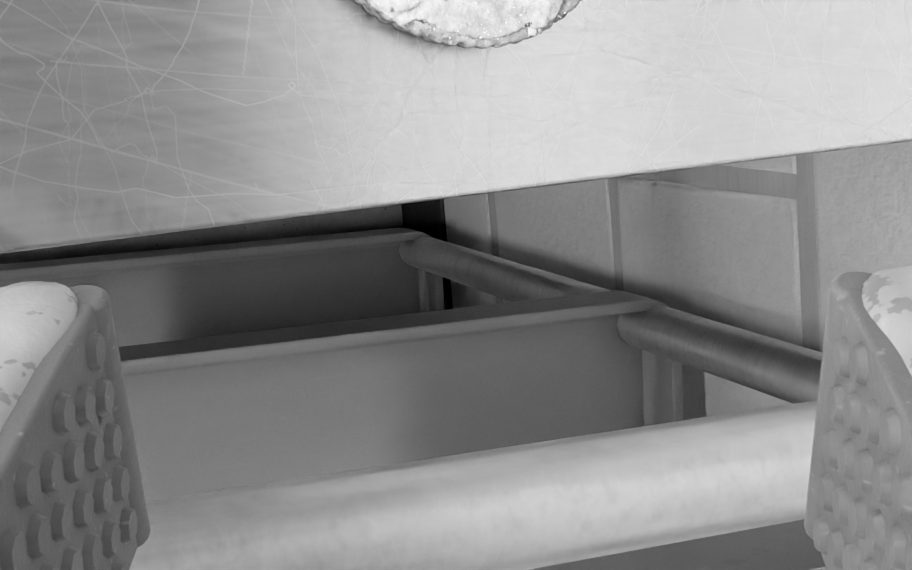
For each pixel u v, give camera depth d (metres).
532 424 0.743
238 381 0.686
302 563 0.231
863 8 0.322
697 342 0.677
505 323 0.706
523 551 0.246
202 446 0.684
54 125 0.265
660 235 0.815
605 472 0.251
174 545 0.225
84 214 0.269
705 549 0.367
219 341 0.678
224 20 0.273
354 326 0.699
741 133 0.316
